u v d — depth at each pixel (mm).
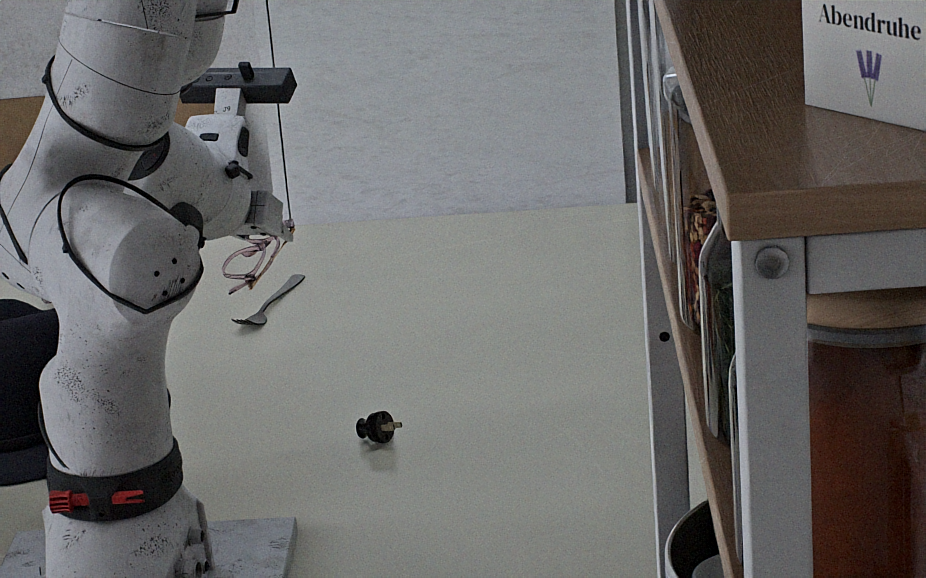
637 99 1264
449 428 2449
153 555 2006
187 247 1927
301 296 2858
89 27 1937
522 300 2786
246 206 2359
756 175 690
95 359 1965
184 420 2523
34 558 2193
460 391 2540
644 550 2152
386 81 3150
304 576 2156
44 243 1948
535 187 3201
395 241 3023
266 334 2747
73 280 1922
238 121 2371
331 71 3145
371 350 2673
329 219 3219
